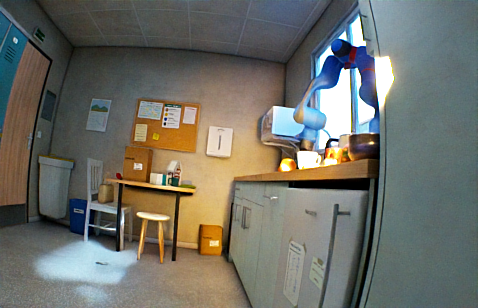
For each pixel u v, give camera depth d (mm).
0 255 1190
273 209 1196
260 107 3308
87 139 2957
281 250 945
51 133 2868
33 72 2210
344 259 505
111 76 3094
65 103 2959
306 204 778
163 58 3218
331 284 533
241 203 2181
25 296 891
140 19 2536
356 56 1116
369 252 454
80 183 2877
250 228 1672
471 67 230
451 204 262
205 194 3087
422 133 345
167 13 2441
